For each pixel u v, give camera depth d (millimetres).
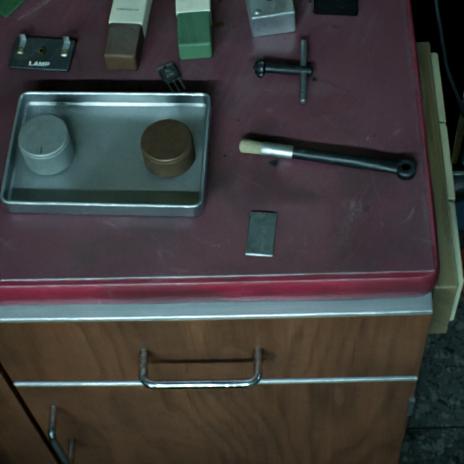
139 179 947
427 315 914
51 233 928
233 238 912
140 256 910
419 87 982
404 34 1013
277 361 999
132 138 970
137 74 1011
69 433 1175
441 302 996
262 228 913
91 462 1259
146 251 912
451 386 1655
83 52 1030
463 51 1425
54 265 911
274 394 1068
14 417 1137
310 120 969
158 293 902
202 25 1008
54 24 1051
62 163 948
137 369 1020
